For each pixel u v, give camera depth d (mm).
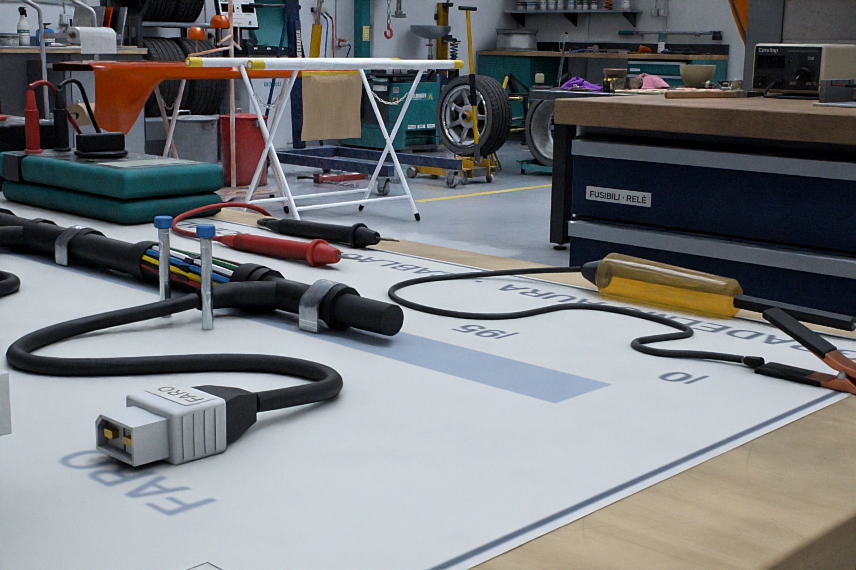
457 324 545
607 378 461
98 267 665
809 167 1647
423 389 442
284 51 9757
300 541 307
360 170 7839
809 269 1667
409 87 10566
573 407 423
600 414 416
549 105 9023
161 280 544
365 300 513
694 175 1806
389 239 723
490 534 313
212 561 294
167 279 544
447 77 12270
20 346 470
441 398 431
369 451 374
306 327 526
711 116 1728
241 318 549
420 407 420
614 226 1903
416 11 11804
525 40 12284
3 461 361
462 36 12341
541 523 321
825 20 2304
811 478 359
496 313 555
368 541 307
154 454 356
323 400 427
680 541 311
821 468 367
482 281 644
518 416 412
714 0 11282
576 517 325
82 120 6531
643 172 1868
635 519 325
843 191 1648
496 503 334
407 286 627
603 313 572
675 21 11598
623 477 356
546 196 7835
